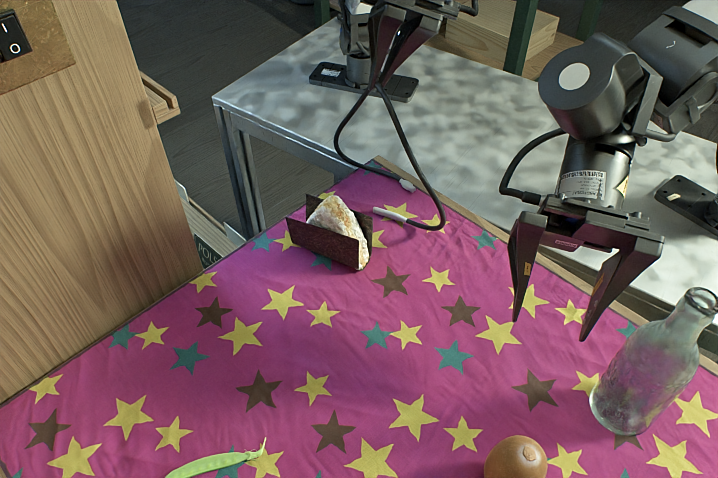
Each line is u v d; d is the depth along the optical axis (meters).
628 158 0.467
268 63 1.099
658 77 0.432
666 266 0.737
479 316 0.628
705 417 0.542
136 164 0.537
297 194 2.091
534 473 0.447
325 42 1.153
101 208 0.534
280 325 0.624
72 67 0.442
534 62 2.292
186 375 0.582
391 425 0.543
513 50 2.016
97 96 0.471
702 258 0.746
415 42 0.563
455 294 0.649
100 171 0.512
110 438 0.536
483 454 0.522
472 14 0.579
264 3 3.187
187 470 0.510
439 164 0.884
